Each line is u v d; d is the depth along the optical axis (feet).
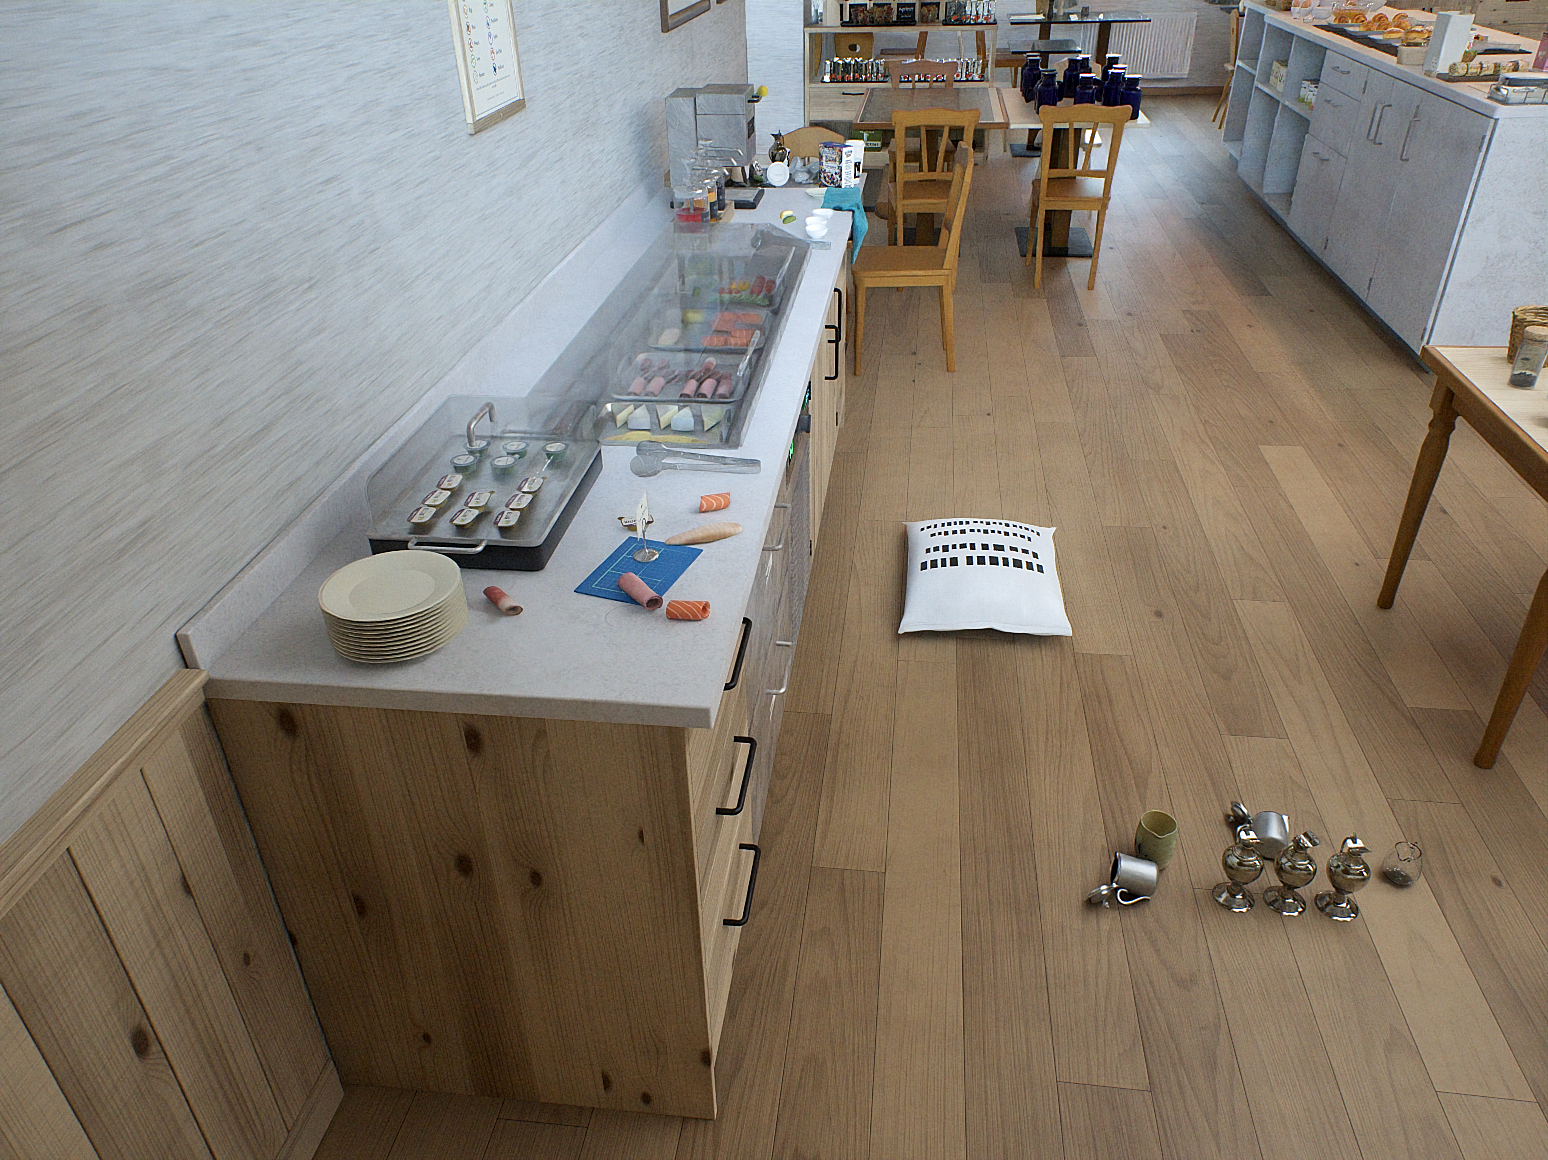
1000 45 36.311
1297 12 23.329
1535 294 14.759
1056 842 8.152
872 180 15.616
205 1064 5.244
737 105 11.735
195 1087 5.180
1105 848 8.093
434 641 5.098
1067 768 8.833
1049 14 34.064
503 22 8.252
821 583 11.276
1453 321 15.054
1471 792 8.527
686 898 5.449
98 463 4.437
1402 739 9.059
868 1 27.288
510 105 8.398
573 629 5.295
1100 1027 6.834
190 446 4.982
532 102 9.002
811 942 7.421
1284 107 22.296
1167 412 14.738
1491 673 9.783
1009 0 35.628
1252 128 24.595
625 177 11.839
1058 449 13.848
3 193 3.942
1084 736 9.161
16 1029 4.116
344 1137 6.340
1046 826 8.292
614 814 5.213
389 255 6.727
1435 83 15.398
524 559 5.711
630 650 5.137
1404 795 8.510
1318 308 18.131
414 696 4.940
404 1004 6.165
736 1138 6.274
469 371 7.807
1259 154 24.845
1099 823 8.309
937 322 18.011
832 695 9.695
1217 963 7.222
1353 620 10.518
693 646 5.154
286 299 5.671
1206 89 36.219
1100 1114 6.357
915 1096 6.468
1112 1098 6.438
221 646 5.154
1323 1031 6.791
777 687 8.398
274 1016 5.802
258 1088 5.693
